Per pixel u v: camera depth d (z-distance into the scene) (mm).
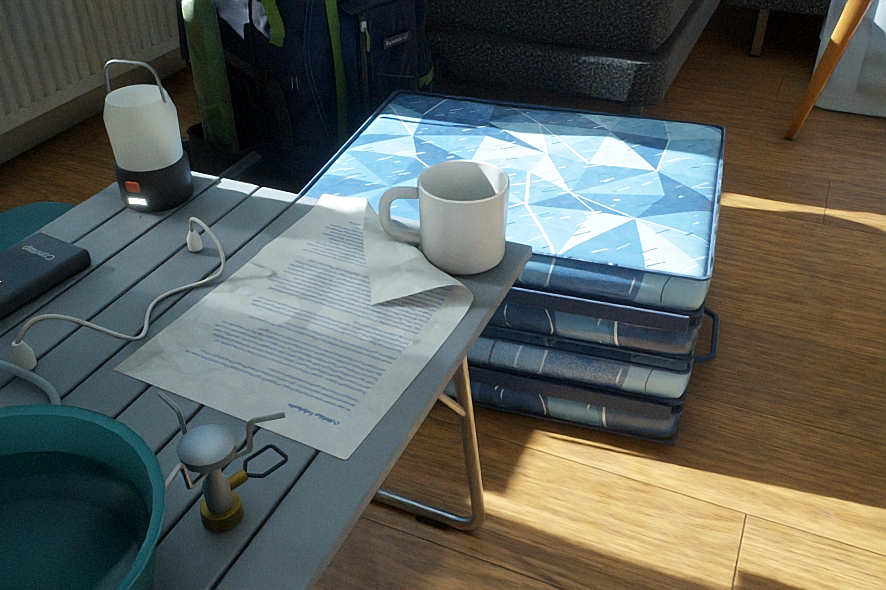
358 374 638
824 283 1434
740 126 1952
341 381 632
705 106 2047
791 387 1221
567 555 987
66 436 501
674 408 1102
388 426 594
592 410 1124
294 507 535
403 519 1032
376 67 1421
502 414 1181
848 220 1602
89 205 856
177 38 2056
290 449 577
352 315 699
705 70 2241
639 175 1167
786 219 1608
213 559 504
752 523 1022
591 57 1644
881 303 1385
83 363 653
